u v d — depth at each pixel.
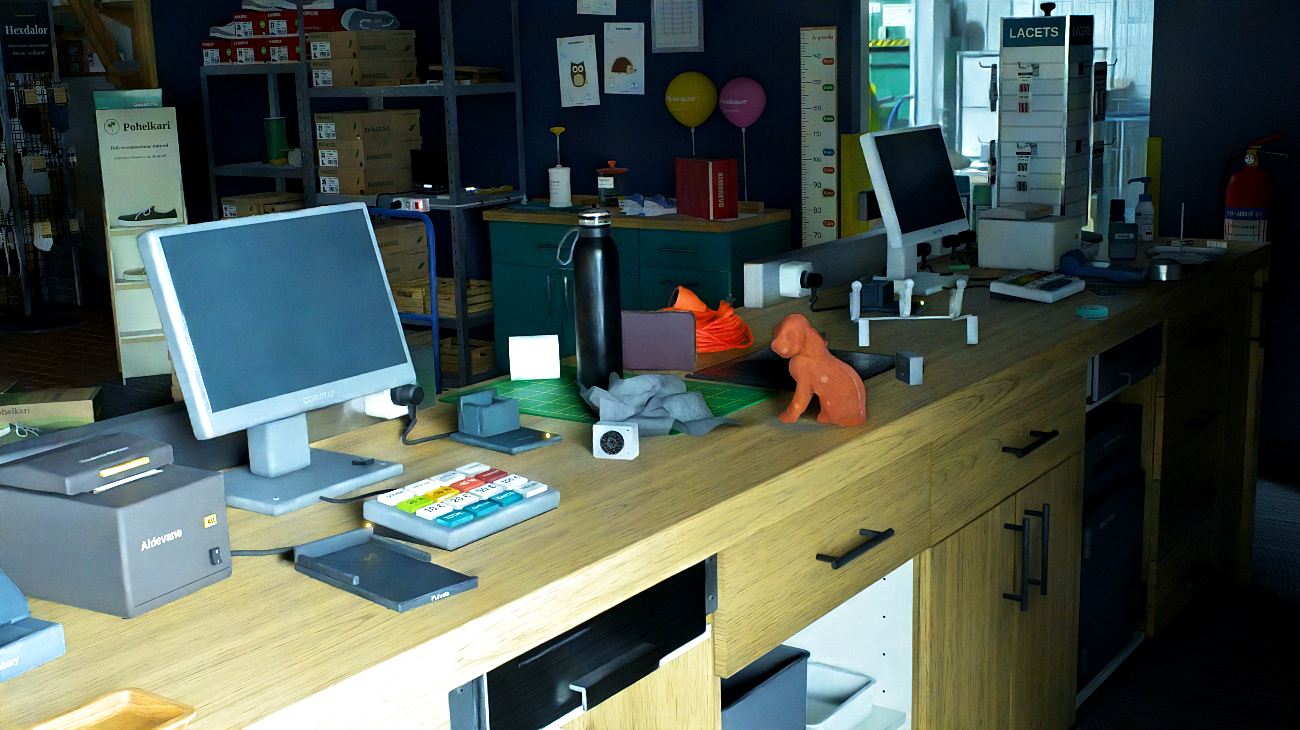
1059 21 3.842
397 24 6.993
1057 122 3.897
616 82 6.523
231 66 7.201
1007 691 2.736
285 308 1.876
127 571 1.475
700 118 6.078
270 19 7.015
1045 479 2.787
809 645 2.541
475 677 1.481
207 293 1.791
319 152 6.956
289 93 7.708
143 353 7.215
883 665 2.464
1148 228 3.985
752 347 2.747
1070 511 2.916
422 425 2.245
